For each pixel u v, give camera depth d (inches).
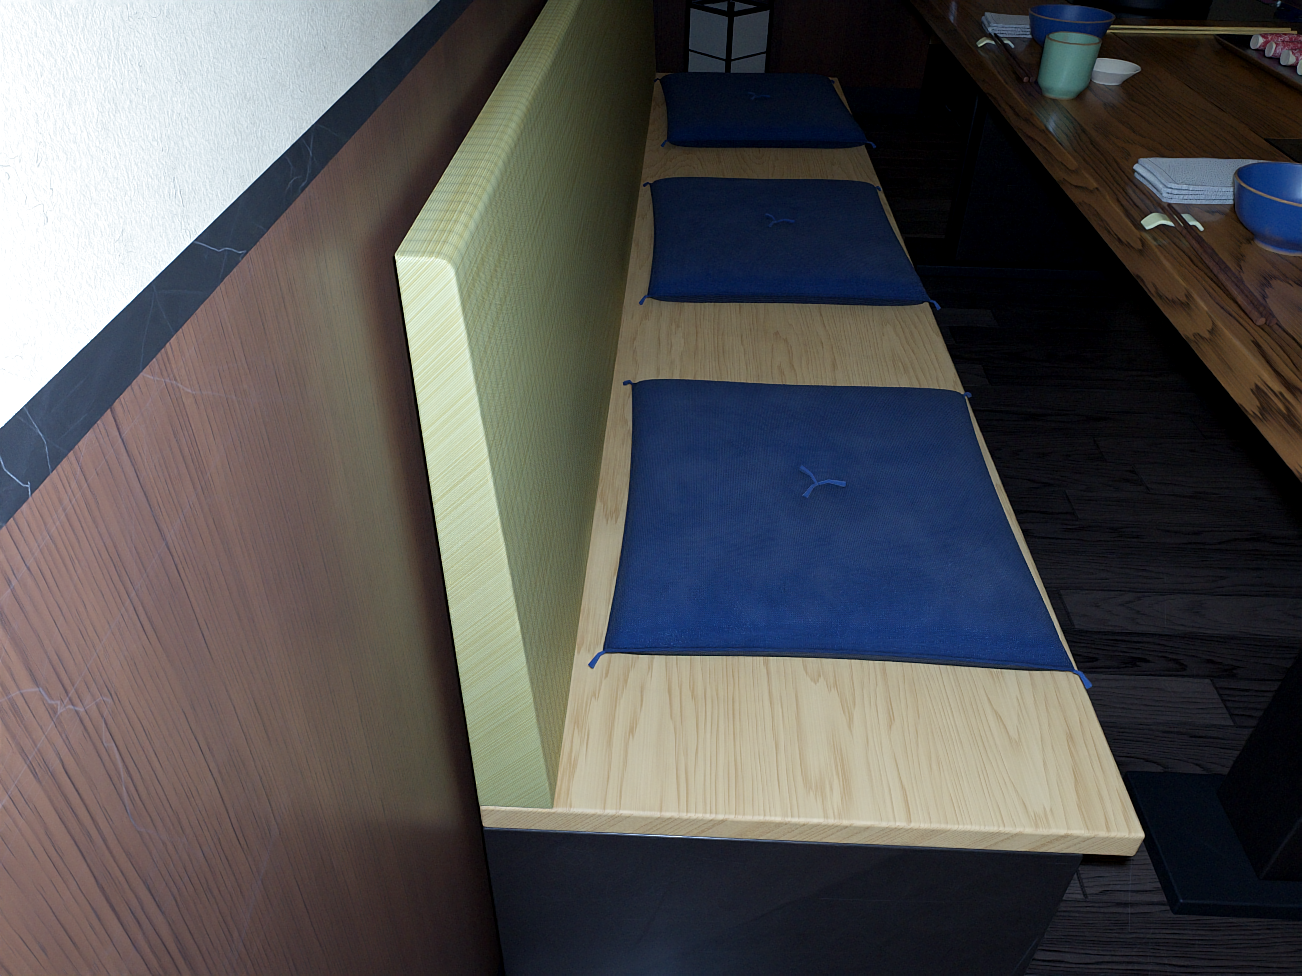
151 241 11.44
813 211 64.76
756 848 31.43
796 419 44.50
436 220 21.06
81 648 10.37
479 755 29.09
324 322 17.09
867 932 34.25
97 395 10.49
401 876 23.52
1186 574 62.82
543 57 32.21
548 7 38.15
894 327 56.57
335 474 17.93
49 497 9.74
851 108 141.14
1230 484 70.64
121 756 11.21
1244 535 66.05
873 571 36.40
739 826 30.74
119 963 11.32
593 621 37.23
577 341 37.80
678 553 37.01
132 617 11.33
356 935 20.18
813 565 36.60
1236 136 46.87
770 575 36.17
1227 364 30.92
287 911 16.39
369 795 20.72
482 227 22.20
